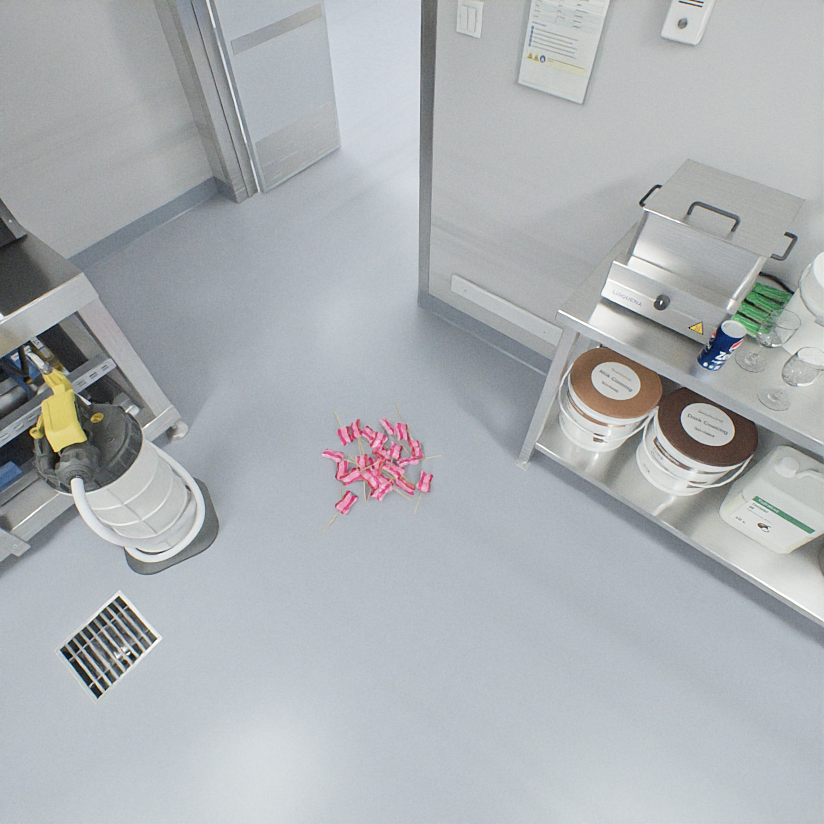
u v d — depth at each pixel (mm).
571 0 1300
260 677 1642
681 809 1442
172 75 2592
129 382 1828
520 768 1500
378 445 2066
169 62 2550
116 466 1408
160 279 2710
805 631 1701
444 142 1843
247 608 1762
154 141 2692
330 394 2273
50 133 2313
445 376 2322
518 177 1744
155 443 2140
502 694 1607
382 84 3928
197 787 1483
